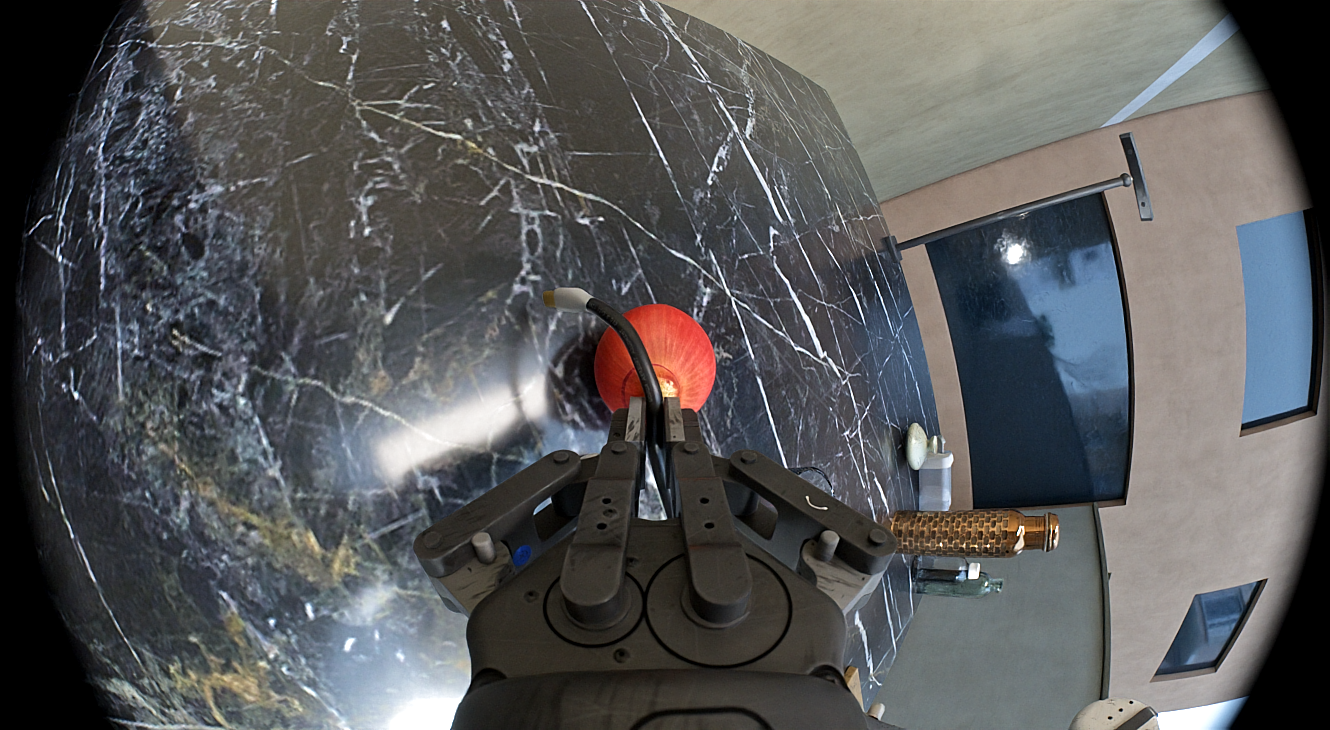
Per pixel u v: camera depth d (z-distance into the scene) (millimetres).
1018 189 2348
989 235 2796
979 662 1858
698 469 115
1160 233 1381
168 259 79
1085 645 1297
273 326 124
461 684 149
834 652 59
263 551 103
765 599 73
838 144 667
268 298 122
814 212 498
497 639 60
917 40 612
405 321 171
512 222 218
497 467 192
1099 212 1877
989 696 1529
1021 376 2936
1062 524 2495
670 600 73
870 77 801
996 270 2856
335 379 144
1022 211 511
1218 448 1087
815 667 56
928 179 2687
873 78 809
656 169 307
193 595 67
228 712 54
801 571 91
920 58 702
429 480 168
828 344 450
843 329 488
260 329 119
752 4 466
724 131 389
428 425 172
